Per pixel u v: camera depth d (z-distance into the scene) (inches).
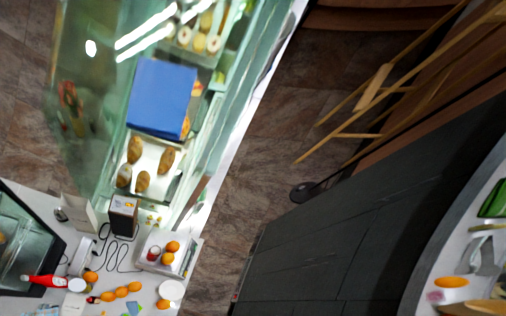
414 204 38.33
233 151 38.36
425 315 31.06
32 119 76.74
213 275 71.84
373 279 36.47
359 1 78.53
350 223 44.70
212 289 71.02
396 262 35.50
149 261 26.84
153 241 27.30
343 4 78.92
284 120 80.33
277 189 77.40
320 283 43.03
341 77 82.02
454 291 31.61
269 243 64.25
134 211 23.93
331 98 81.30
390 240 37.69
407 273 33.94
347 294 38.24
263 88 39.66
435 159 40.36
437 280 31.60
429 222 35.54
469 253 31.90
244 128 38.88
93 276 27.23
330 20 82.20
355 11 80.98
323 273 43.53
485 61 60.22
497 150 35.10
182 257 27.66
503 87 58.11
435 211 35.86
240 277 70.96
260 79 38.56
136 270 30.52
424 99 67.53
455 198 35.24
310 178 78.02
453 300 31.44
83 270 27.62
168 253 24.41
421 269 32.67
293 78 81.84
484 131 38.14
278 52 36.51
